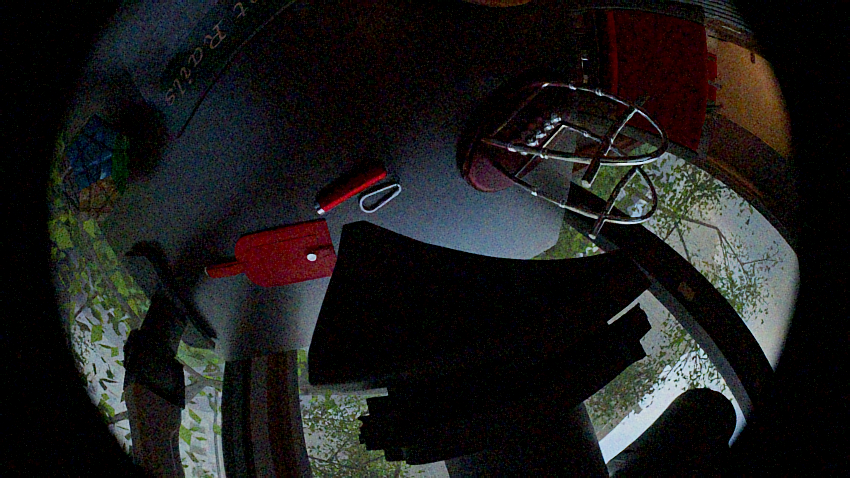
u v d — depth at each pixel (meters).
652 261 0.563
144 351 0.056
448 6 0.120
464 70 0.157
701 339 0.249
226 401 0.316
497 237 0.283
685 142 0.247
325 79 0.128
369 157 0.173
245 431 0.281
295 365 0.663
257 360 0.529
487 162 0.199
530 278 0.057
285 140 0.140
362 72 0.134
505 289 0.065
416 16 0.120
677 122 0.248
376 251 0.088
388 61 0.136
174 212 0.116
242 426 0.286
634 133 0.387
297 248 0.187
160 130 0.077
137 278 0.096
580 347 0.059
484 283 0.071
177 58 0.055
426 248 0.082
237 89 0.102
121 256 0.081
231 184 0.136
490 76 0.166
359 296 0.072
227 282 0.175
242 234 0.160
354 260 0.086
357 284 0.076
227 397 0.328
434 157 0.193
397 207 0.207
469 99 0.173
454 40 0.139
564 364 0.061
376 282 0.076
